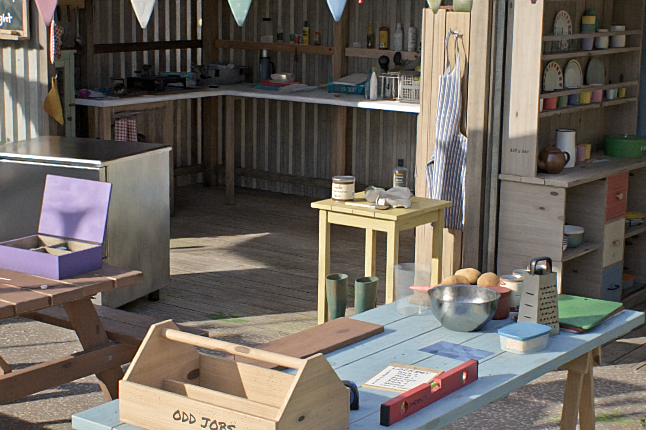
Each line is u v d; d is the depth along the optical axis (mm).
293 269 7808
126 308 6856
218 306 6931
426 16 6653
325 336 3647
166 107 9232
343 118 9727
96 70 9702
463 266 6436
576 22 6782
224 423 2807
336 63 9718
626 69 7124
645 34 7129
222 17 10499
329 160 10040
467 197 6364
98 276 4470
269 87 9705
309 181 10104
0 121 8452
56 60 8674
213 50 10492
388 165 9679
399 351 3583
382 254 8263
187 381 3171
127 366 5864
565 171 6436
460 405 3147
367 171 9825
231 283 7439
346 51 9709
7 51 8308
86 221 4622
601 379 5790
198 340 2998
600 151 7180
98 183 4609
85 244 4606
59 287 4309
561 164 6320
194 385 3047
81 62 9501
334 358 3509
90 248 4525
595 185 6550
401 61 9505
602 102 6774
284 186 10325
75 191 4664
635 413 5351
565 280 6731
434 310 3785
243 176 10597
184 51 10416
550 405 5431
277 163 10344
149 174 6735
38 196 6460
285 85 9749
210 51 10471
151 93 9192
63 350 6092
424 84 6719
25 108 8285
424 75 6711
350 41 9728
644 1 7023
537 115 6178
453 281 4144
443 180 6615
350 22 9703
